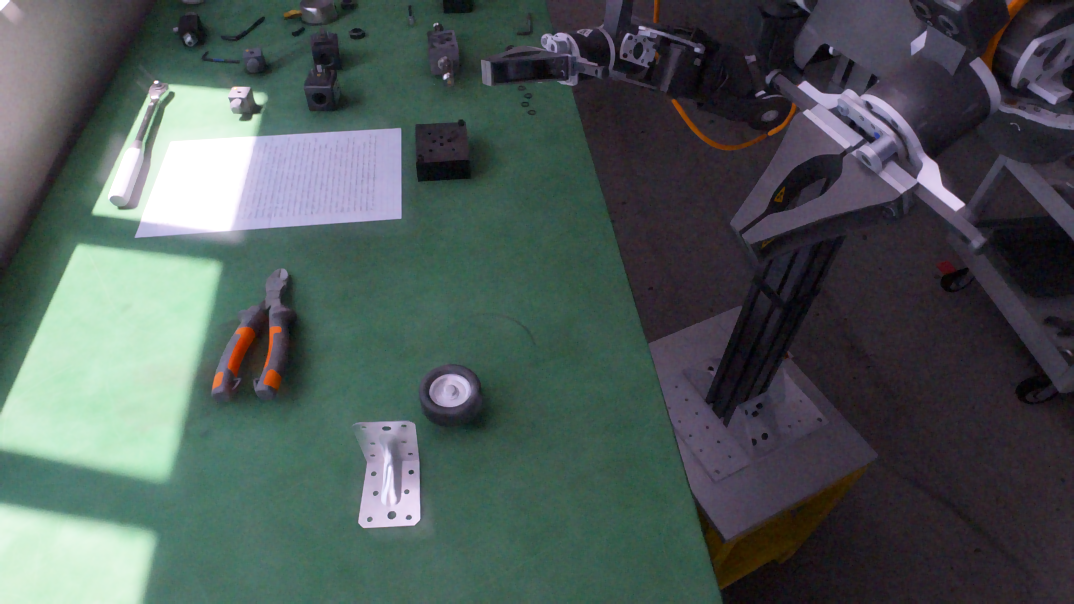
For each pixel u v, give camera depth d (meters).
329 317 0.751
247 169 0.919
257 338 0.728
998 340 1.874
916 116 0.363
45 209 0.855
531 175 0.930
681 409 1.119
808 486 1.043
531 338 0.740
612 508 0.613
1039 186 1.588
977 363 1.817
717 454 1.065
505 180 0.921
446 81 1.036
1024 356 1.838
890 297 1.971
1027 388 1.681
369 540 0.585
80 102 1.000
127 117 0.995
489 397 0.688
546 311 0.767
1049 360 1.596
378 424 0.583
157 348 0.714
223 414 0.663
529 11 1.260
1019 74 0.359
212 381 0.689
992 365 1.814
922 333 1.882
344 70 1.099
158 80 1.066
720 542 1.000
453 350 0.726
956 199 0.353
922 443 1.644
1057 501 1.548
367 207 0.874
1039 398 1.685
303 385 0.690
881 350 1.836
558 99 1.061
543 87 1.083
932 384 1.765
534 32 1.206
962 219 0.348
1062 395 1.753
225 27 1.187
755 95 0.860
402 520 0.597
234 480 0.617
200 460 0.629
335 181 0.907
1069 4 0.341
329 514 0.599
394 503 0.606
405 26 1.206
